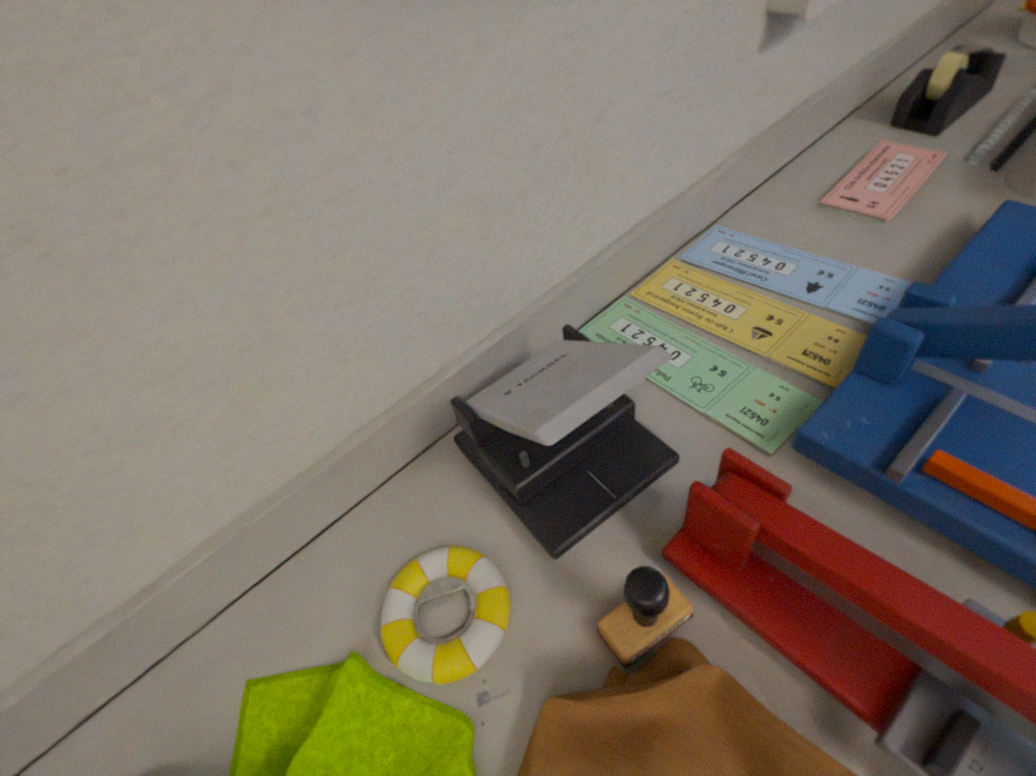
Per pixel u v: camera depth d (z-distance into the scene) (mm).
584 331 520
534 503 390
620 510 396
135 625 357
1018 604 312
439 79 319
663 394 458
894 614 256
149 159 247
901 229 539
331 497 418
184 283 283
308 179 298
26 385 259
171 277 277
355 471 421
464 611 369
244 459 363
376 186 326
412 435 444
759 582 329
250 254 298
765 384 441
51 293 248
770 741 266
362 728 331
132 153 241
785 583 326
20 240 231
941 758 243
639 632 323
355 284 351
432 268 387
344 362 377
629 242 513
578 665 334
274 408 358
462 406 381
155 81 234
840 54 629
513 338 468
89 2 207
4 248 228
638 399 460
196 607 384
